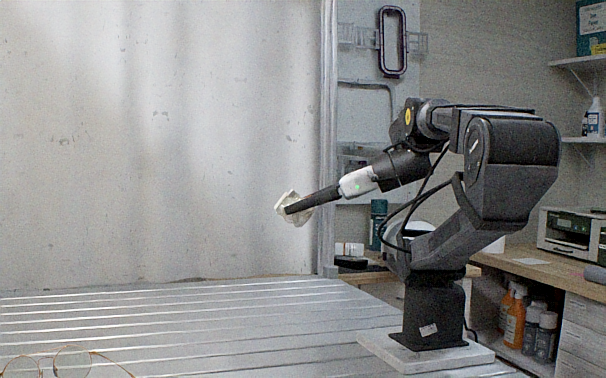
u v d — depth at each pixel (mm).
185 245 1326
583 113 2389
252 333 934
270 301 1134
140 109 1230
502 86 2274
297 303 1123
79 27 1161
